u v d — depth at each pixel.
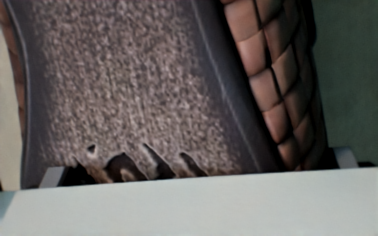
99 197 0.052
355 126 0.296
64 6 0.190
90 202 0.052
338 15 0.271
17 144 0.274
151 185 0.054
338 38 0.276
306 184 0.052
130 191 0.053
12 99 0.265
